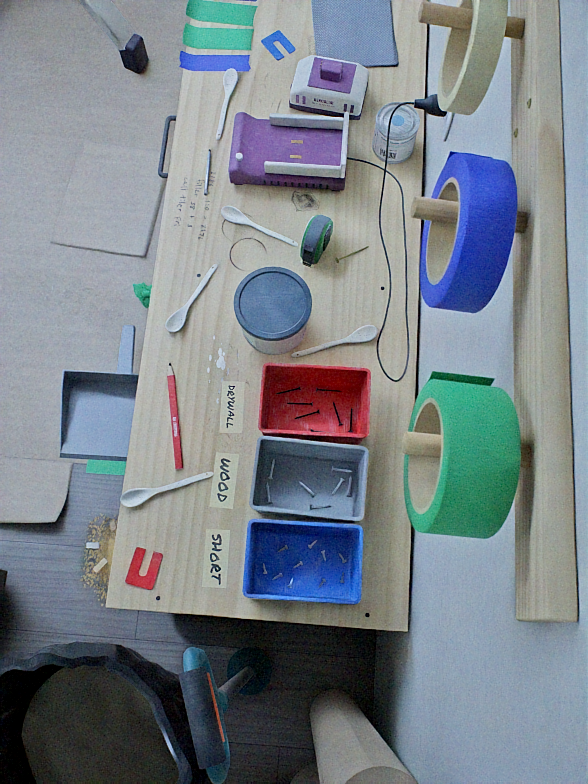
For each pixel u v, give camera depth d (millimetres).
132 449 1172
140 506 1146
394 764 699
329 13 1406
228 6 1421
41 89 1966
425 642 973
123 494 1139
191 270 1262
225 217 1278
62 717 1355
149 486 1155
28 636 1568
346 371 1137
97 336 1763
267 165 1256
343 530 1083
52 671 1420
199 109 1355
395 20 1412
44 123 1936
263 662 1501
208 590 1109
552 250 521
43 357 1748
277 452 1160
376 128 1271
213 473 1158
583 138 506
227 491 1151
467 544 769
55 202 1868
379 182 1310
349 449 1101
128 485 1155
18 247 1832
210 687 817
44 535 1629
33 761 1348
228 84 1366
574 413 485
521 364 546
